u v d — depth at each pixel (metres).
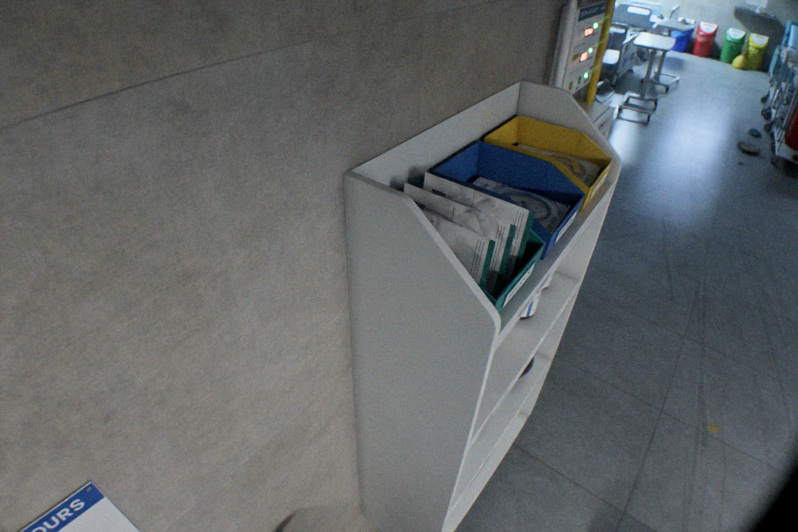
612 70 4.948
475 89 0.798
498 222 0.568
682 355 2.217
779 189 3.698
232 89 0.415
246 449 0.657
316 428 0.810
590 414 1.967
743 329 2.336
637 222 3.280
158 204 0.399
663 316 2.462
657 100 5.433
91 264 0.368
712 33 7.783
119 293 0.399
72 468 0.419
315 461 0.861
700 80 6.663
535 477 1.736
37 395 0.365
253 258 0.520
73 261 0.354
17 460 0.365
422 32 0.611
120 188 0.365
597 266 2.859
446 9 0.635
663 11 8.499
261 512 0.770
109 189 0.358
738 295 2.573
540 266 0.681
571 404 2.018
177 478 0.555
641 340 2.322
